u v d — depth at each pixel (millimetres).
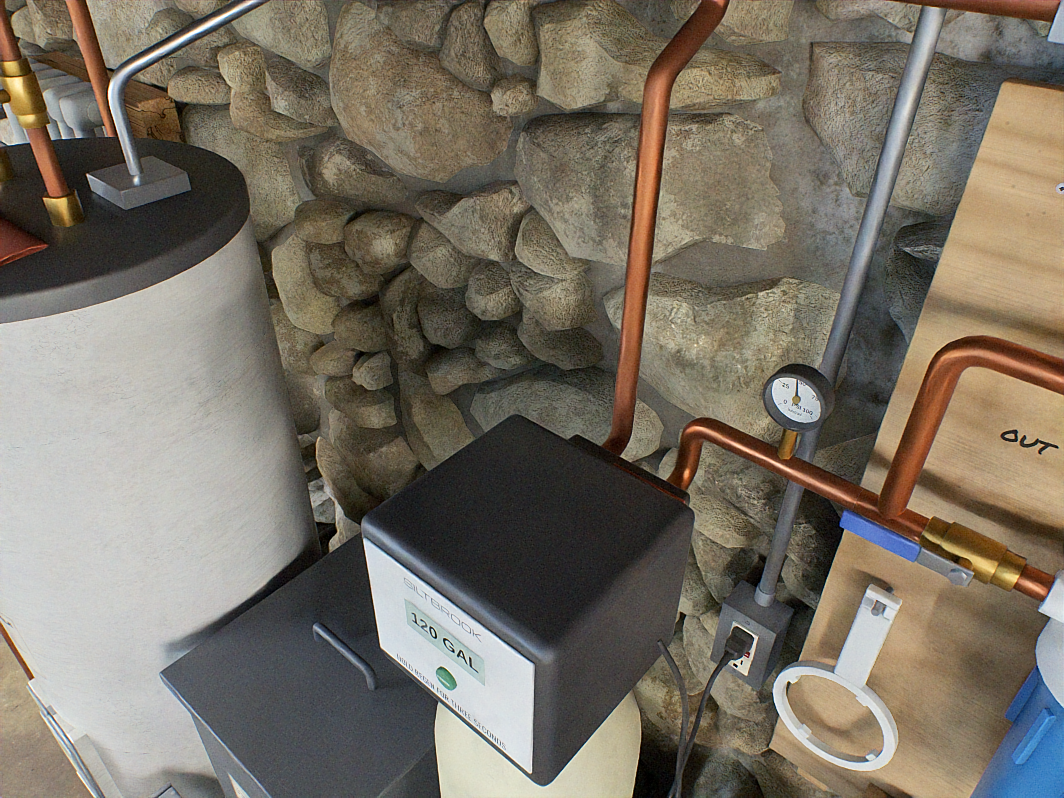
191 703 1080
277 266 1469
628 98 803
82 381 909
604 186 871
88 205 995
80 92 1434
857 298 709
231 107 1344
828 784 999
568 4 835
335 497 1781
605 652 623
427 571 611
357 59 1081
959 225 604
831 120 710
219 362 1032
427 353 1316
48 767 1876
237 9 953
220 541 1145
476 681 630
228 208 1009
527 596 586
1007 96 547
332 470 1741
